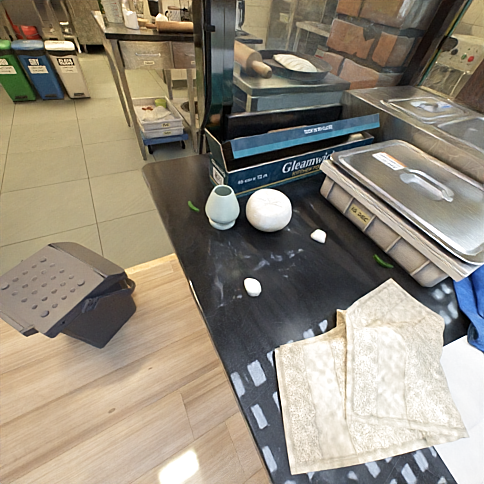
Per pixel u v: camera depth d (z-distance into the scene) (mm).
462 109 674
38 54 2310
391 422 263
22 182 1702
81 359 1018
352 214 477
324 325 338
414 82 794
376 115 581
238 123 574
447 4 668
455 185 453
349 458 242
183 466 837
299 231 459
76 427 873
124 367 1016
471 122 646
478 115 663
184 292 1277
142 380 992
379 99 657
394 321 344
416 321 349
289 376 280
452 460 253
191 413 938
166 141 2067
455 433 257
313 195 542
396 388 276
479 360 329
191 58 1656
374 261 429
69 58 2435
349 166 458
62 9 3813
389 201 393
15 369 968
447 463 251
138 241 1469
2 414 874
